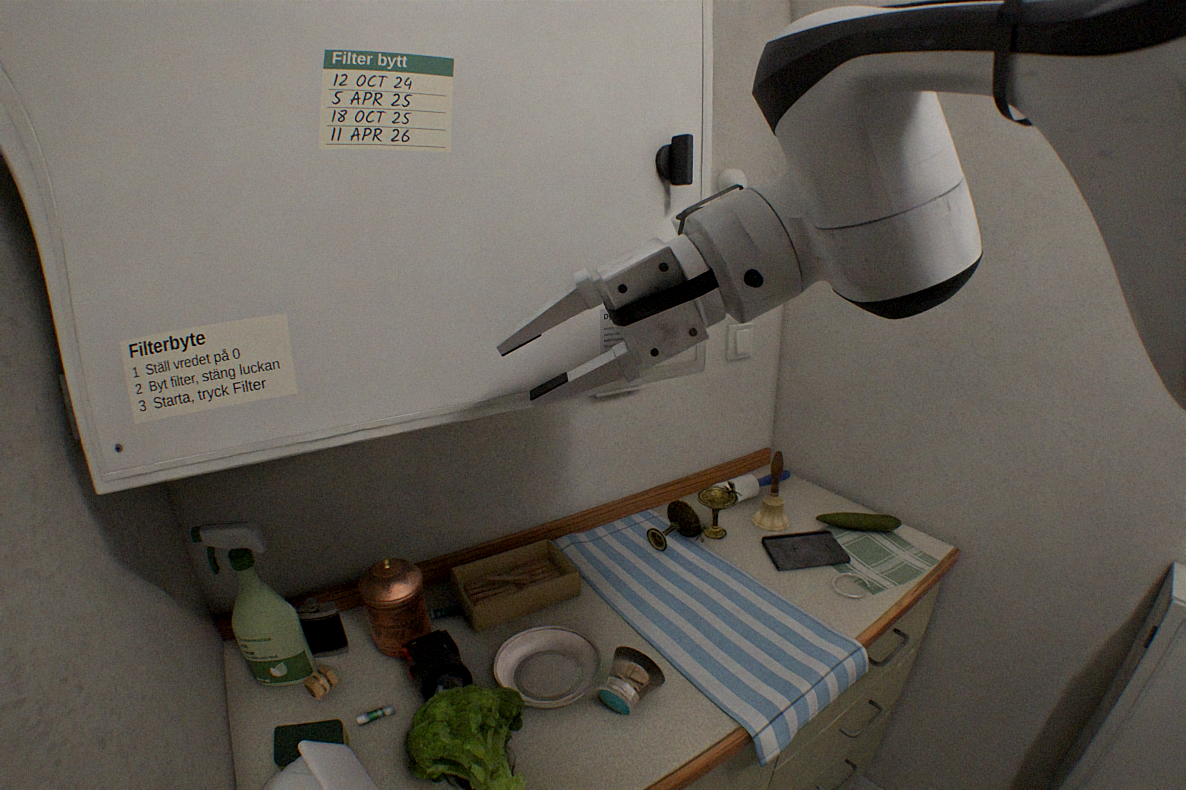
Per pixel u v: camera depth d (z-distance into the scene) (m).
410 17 0.335
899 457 1.064
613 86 0.447
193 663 0.486
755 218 0.339
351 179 0.347
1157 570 0.610
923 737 1.049
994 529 0.898
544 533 0.993
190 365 0.309
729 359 1.184
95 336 0.259
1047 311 0.766
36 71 0.206
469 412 0.446
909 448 1.042
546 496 0.996
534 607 0.818
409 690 0.648
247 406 0.340
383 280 0.380
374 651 0.713
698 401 1.171
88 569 0.289
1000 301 0.838
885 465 1.096
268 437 0.354
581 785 0.526
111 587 0.323
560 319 0.369
